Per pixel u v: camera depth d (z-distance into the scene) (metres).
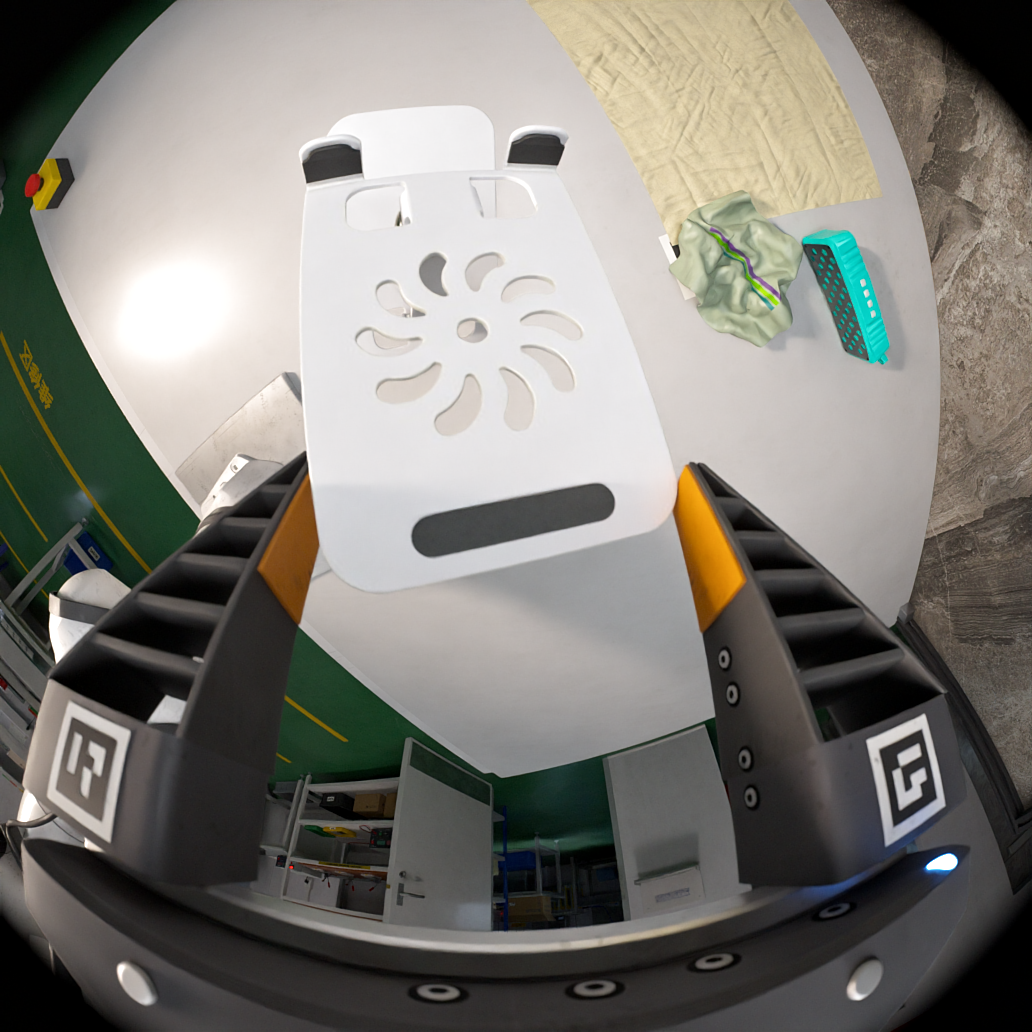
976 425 0.399
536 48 0.262
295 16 0.191
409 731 2.277
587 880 4.516
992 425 0.357
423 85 0.288
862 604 0.061
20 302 0.758
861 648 0.061
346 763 2.616
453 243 0.095
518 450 0.090
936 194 0.248
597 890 4.320
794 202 0.348
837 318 0.416
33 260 0.680
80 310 0.369
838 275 0.353
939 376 0.454
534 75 0.285
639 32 0.236
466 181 0.100
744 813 0.054
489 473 0.088
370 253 0.091
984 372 0.336
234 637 0.055
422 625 0.728
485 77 0.286
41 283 0.757
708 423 0.528
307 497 0.082
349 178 0.092
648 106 0.301
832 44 0.173
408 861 1.688
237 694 0.054
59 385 1.030
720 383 0.496
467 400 0.511
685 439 0.541
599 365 0.097
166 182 0.300
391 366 0.087
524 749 1.003
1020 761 0.276
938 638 0.646
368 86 0.281
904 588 0.743
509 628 0.733
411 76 0.279
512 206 0.382
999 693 0.393
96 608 0.224
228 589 0.068
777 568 0.078
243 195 0.340
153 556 1.544
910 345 0.434
